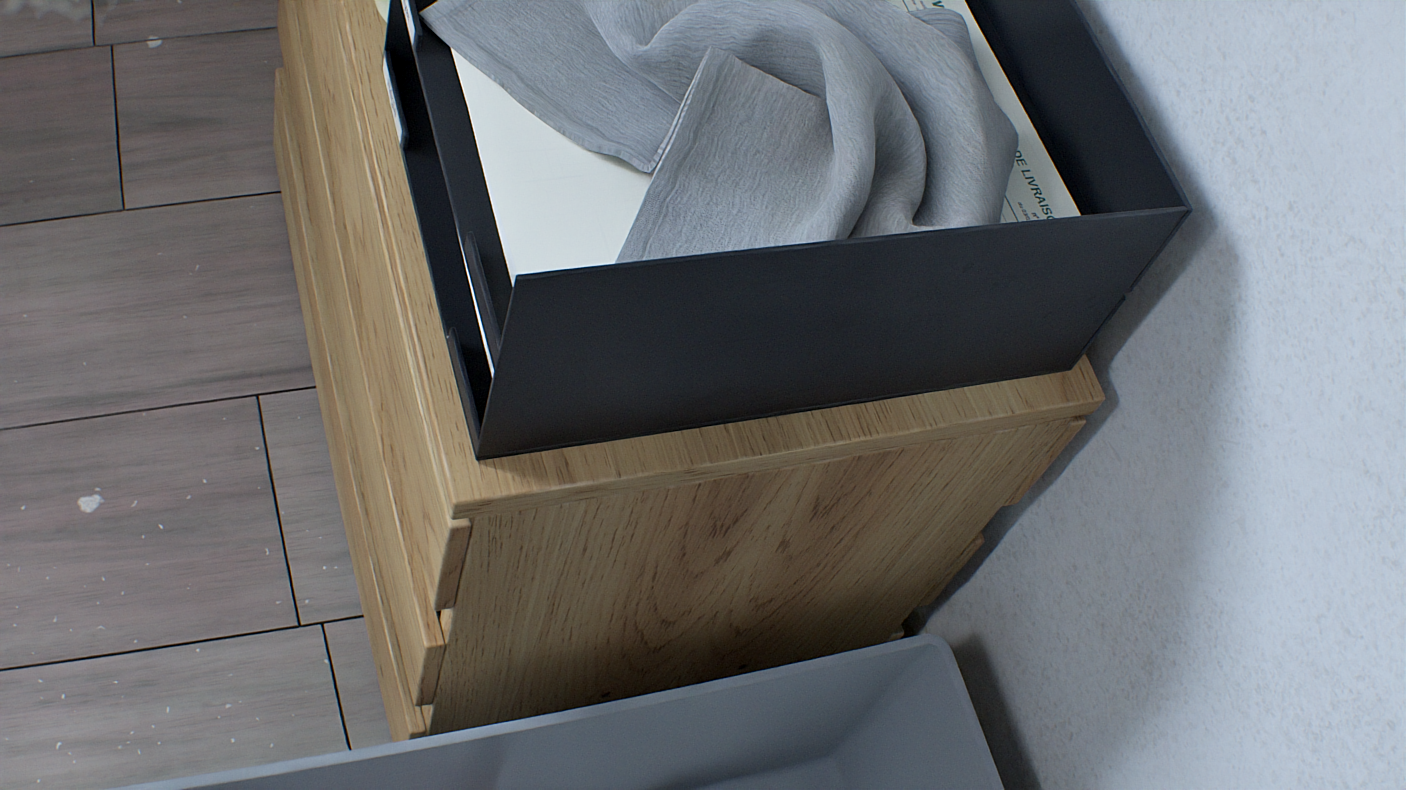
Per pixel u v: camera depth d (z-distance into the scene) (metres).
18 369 1.141
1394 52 0.605
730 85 0.705
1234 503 0.752
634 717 0.905
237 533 1.118
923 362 0.754
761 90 0.710
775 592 0.919
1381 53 0.612
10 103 1.276
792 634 1.001
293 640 1.084
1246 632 0.752
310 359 1.214
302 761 0.822
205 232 1.254
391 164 0.784
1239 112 0.710
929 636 0.963
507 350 0.628
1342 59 0.636
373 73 0.815
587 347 0.645
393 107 0.793
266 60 1.372
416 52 0.725
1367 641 0.666
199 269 1.233
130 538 1.093
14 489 1.087
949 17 0.801
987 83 0.807
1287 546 0.716
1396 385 0.633
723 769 1.073
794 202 0.705
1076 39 0.765
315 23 0.953
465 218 0.678
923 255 0.663
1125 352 0.828
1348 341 0.659
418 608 0.843
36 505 1.085
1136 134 0.730
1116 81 0.739
